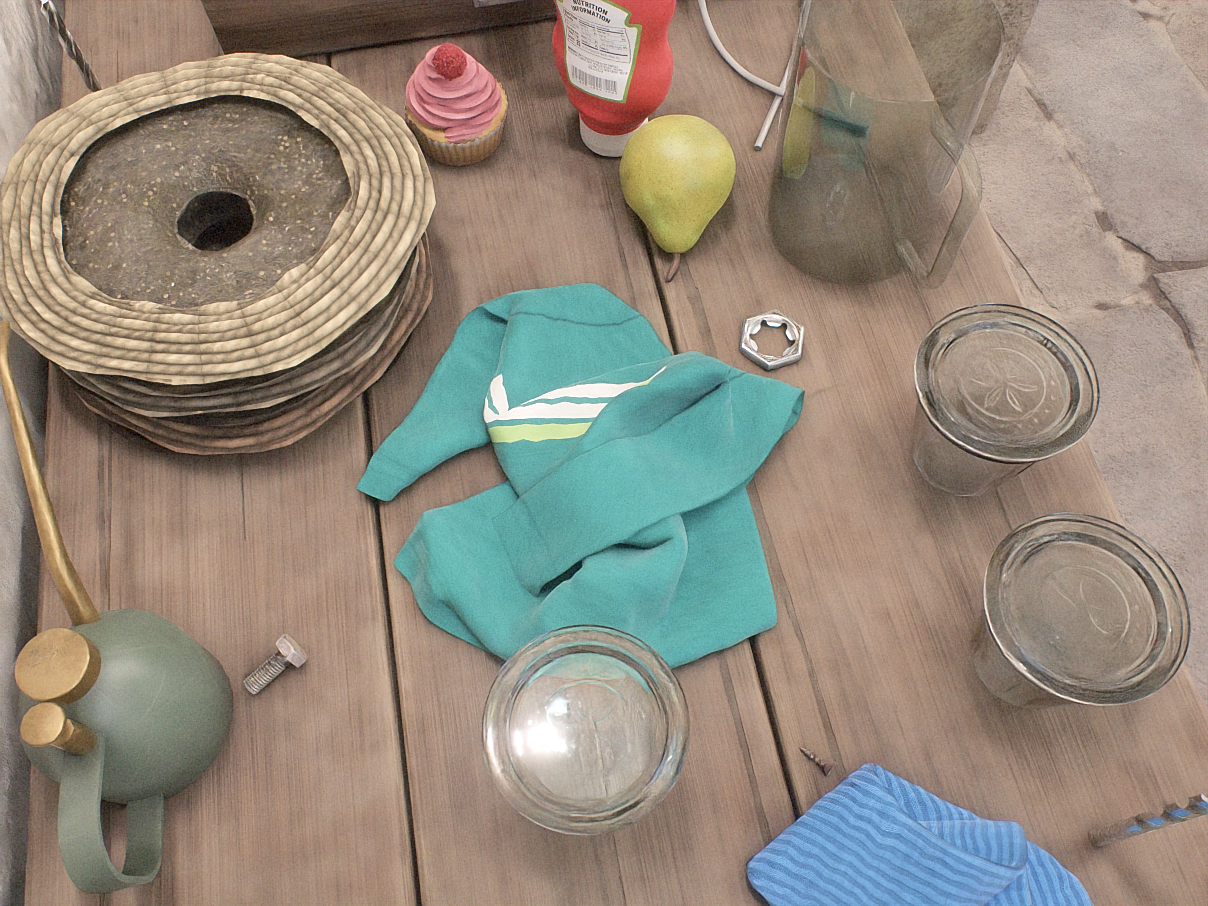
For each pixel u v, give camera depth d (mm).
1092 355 1579
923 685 543
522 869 509
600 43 615
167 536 588
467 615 549
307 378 568
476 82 665
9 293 560
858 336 637
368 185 579
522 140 711
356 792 526
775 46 743
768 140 705
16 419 467
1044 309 1622
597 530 553
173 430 594
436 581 555
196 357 533
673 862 509
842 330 639
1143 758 525
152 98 607
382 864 511
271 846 515
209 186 604
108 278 564
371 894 505
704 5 734
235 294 559
